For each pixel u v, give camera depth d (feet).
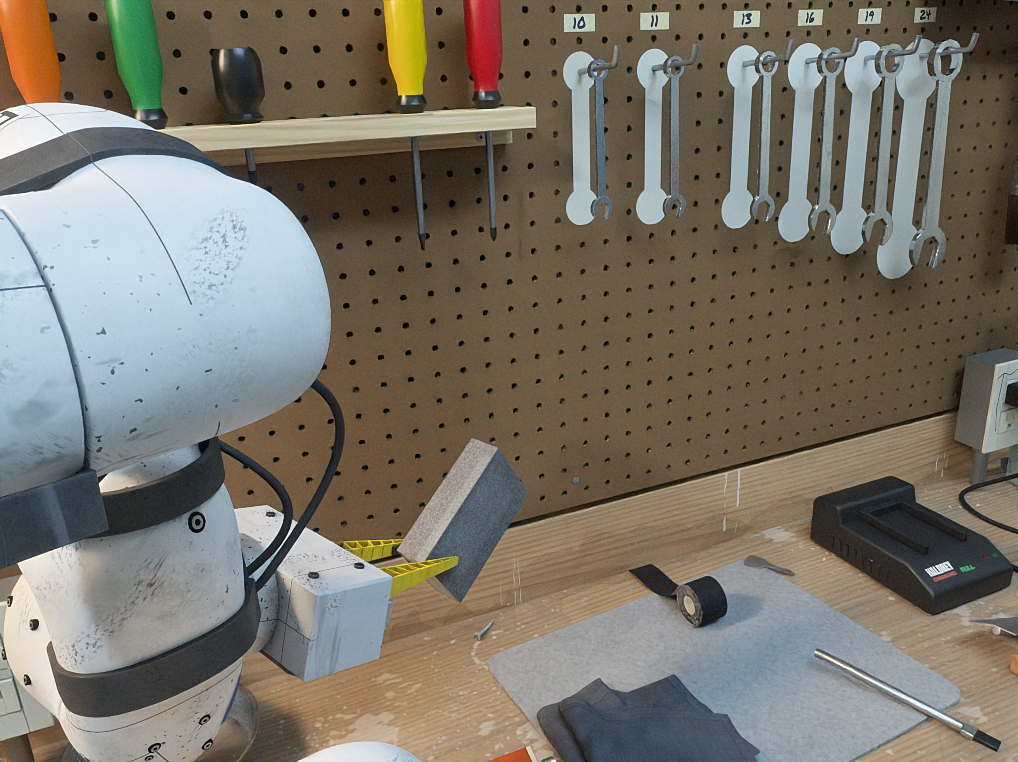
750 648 2.618
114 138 0.836
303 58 2.114
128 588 1.033
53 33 1.889
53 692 1.248
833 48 2.615
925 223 2.968
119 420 0.705
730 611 2.802
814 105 2.789
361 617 1.548
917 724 2.294
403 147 2.240
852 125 2.875
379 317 2.396
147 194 0.756
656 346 2.820
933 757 2.192
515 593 2.905
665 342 2.830
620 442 2.878
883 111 2.762
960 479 3.632
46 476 0.694
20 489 0.685
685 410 2.952
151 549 1.034
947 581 2.750
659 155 2.606
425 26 2.210
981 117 3.109
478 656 2.663
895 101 2.922
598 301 2.676
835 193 2.936
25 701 2.111
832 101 2.669
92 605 1.032
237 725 2.365
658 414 2.909
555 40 2.368
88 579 1.022
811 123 2.803
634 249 2.672
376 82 2.202
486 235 2.454
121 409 0.700
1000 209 3.295
